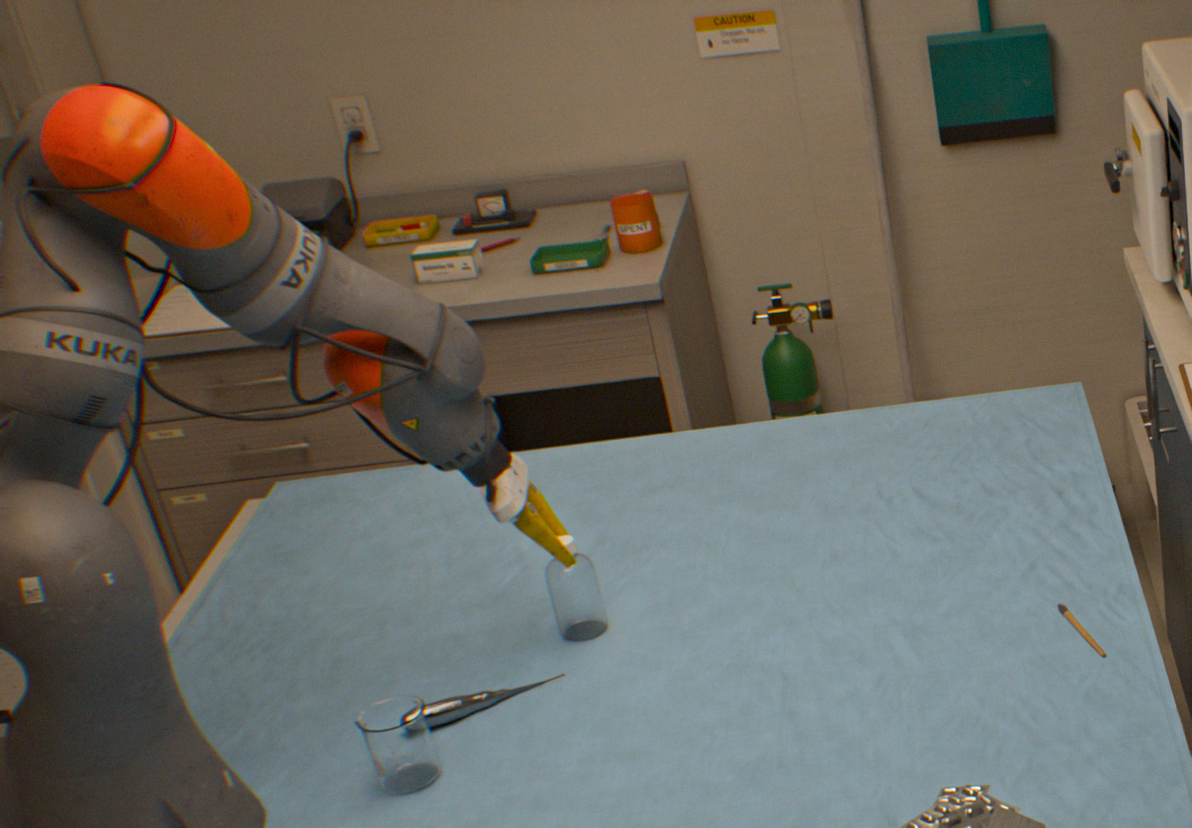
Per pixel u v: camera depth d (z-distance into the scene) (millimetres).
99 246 1825
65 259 1780
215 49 3464
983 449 2742
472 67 3542
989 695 2122
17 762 1820
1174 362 2678
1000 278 3886
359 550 2593
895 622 2292
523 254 3391
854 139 3705
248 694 2253
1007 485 2624
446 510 2691
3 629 1726
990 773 1980
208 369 3173
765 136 3681
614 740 2096
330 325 1969
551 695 2196
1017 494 2595
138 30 3430
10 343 1741
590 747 2087
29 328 1740
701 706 2148
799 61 3618
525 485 2206
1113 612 2273
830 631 2284
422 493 2752
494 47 3530
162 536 3331
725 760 2042
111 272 1812
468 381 2082
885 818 1921
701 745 2073
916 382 3971
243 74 3492
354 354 2045
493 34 3519
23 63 3182
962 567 2410
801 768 2016
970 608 2310
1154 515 3625
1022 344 3963
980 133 3706
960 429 2815
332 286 1962
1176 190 2696
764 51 3598
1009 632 2248
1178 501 3011
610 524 2607
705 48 3581
